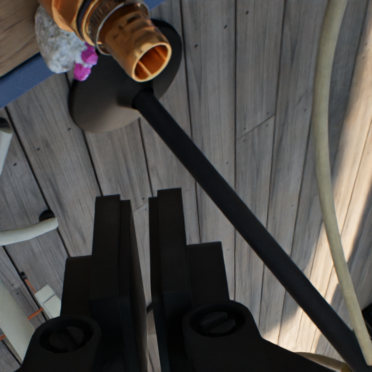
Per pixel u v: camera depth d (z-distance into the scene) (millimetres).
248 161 2693
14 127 1874
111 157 2190
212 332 145
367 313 5472
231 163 2633
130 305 154
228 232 3059
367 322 5357
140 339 170
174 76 2024
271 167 2848
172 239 164
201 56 2072
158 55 427
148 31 410
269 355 147
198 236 2924
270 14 2108
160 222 169
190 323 149
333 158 3098
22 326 1880
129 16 413
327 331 1710
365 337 1595
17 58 552
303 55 2369
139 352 164
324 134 1237
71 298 166
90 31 422
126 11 414
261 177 2850
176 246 162
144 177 2375
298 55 2352
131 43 410
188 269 155
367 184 3550
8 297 1911
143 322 184
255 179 2834
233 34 2080
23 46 547
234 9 2000
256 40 2164
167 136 1869
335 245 1440
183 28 1945
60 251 2423
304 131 2767
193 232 2873
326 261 4078
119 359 152
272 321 4347
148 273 2919
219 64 2149
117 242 165
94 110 1923
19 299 2505
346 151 3121
